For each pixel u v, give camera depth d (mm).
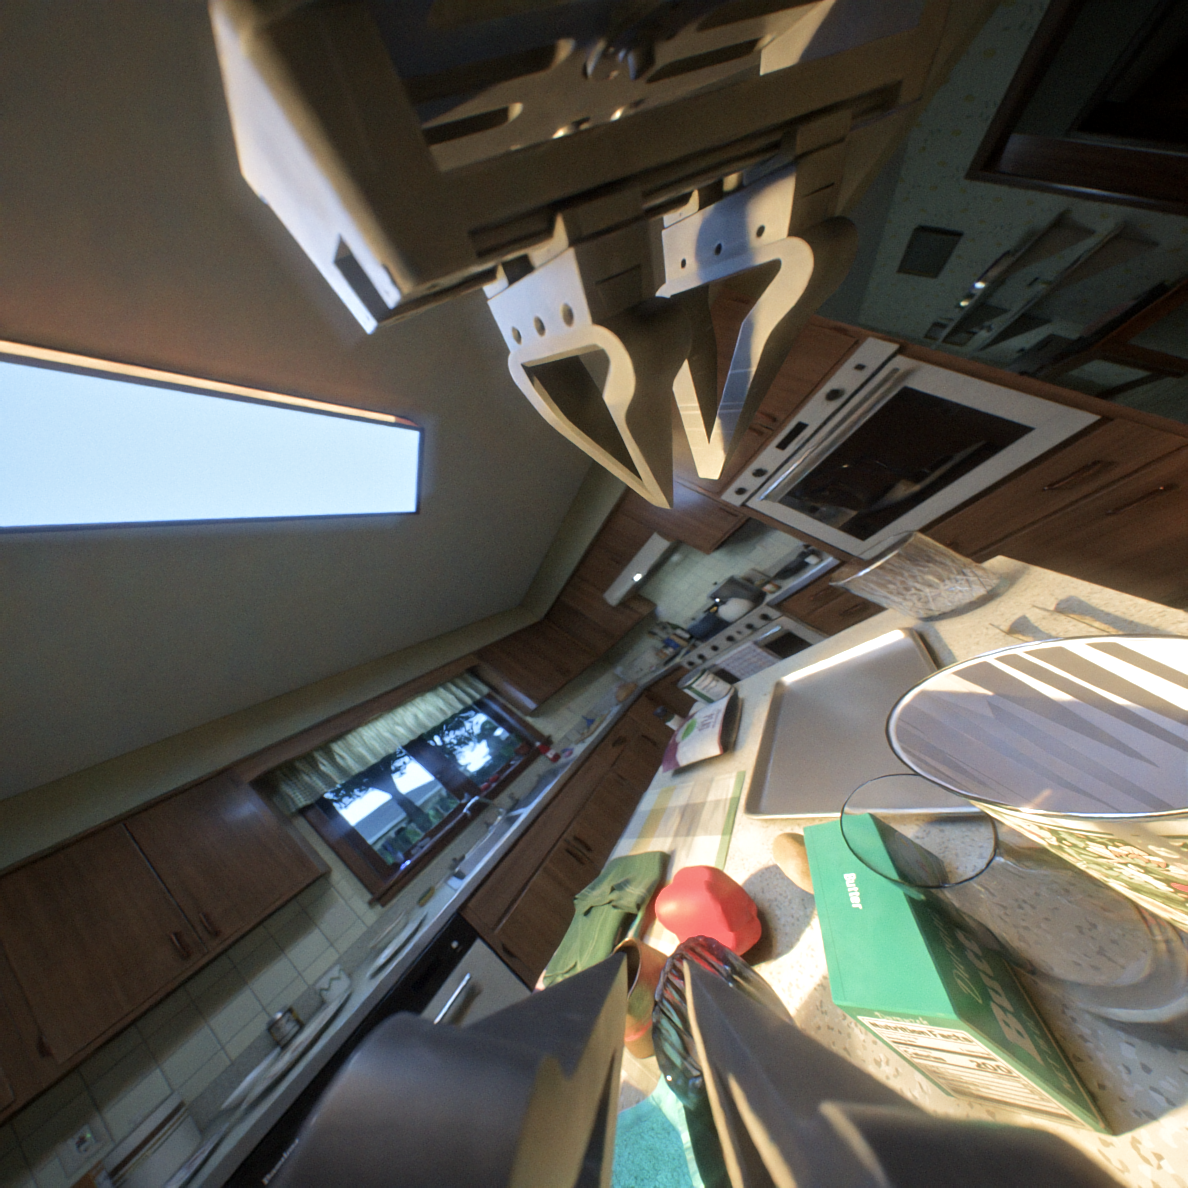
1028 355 2249
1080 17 1710
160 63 430
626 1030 251
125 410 580
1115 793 173
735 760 545
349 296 61
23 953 917
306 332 716
